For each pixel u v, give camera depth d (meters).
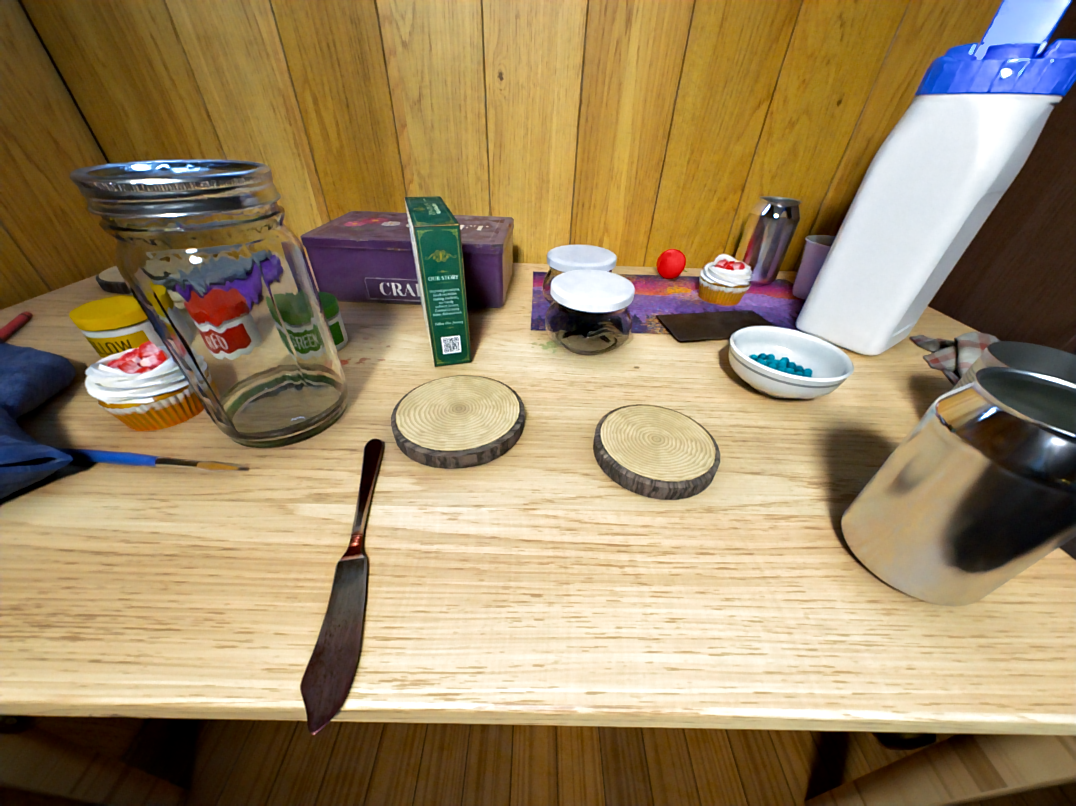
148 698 0.165
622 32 0.504
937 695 0.174
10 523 0.231
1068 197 0.451
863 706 0.170
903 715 0.168
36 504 0.242
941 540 0.182
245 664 0.176
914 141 0.338
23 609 0.192
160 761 0.693
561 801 0.667
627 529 0.239
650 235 0.656
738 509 0.254
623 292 0.375
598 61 0.521
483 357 0.400
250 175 0.210
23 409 0.289
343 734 0.730
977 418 0.165
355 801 0.660
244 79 0.536
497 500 0.254
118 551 0.218
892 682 0.178
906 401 0.358
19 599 0.196
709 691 0.173
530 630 0.191
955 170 0.323
